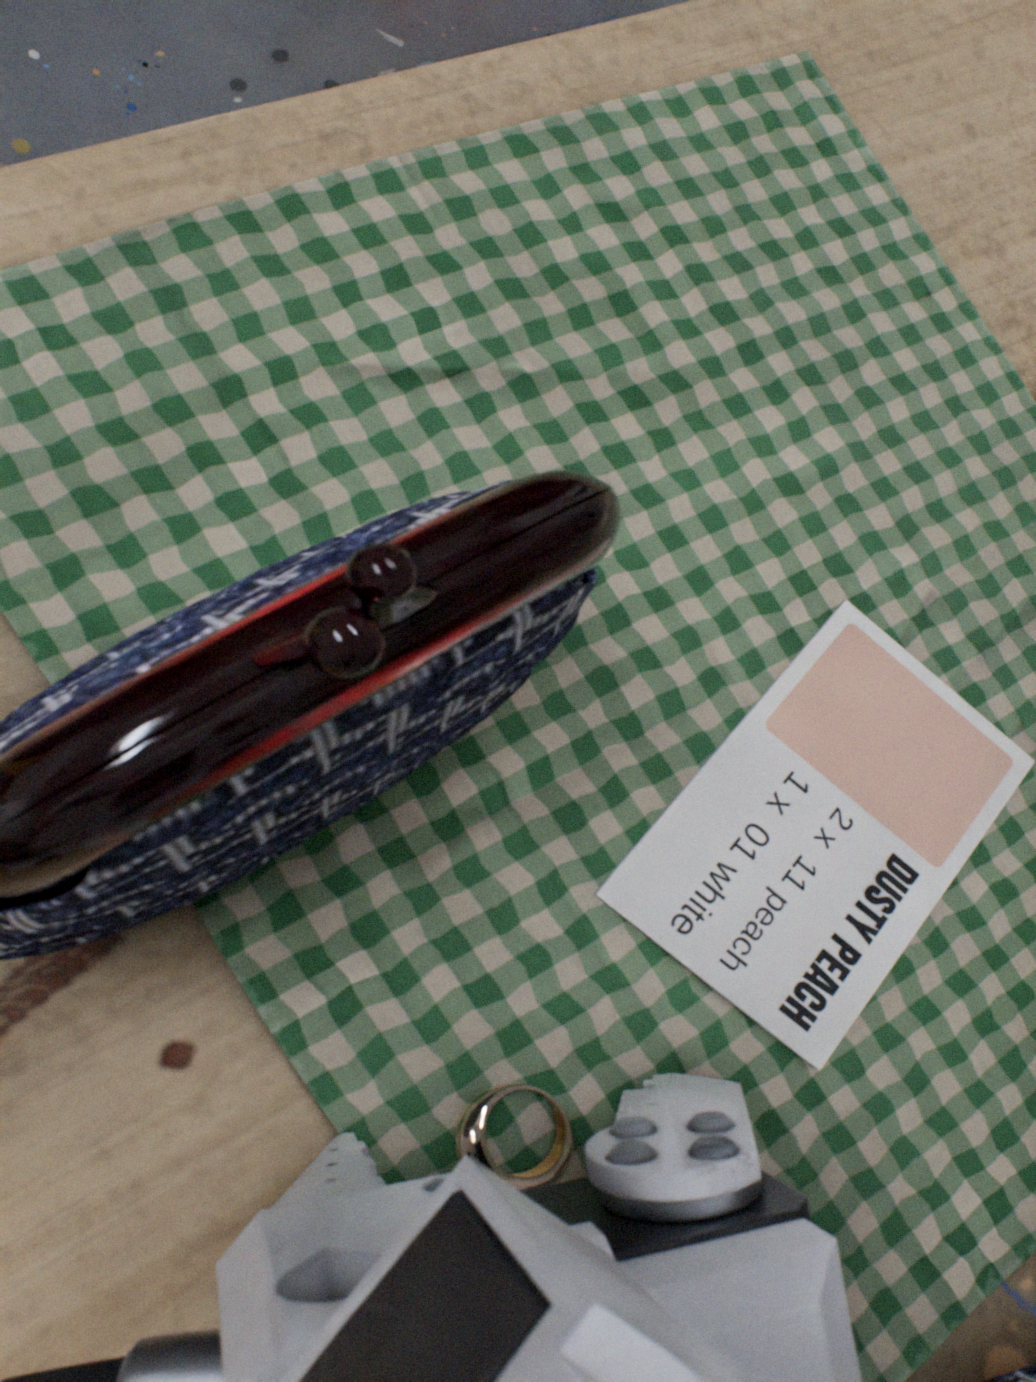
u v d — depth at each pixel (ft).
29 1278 0.607
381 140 0.819
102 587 0.688
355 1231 0.421
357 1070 0.677
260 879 0.673
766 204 0.913
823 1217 0.749
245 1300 0.392
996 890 0.847
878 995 0.797
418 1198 0.450
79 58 3.904
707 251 0.883
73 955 0.644
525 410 0.805
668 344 0.855
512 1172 0.688
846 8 0.994
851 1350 0.397
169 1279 0.627
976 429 0.934
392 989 0.693
